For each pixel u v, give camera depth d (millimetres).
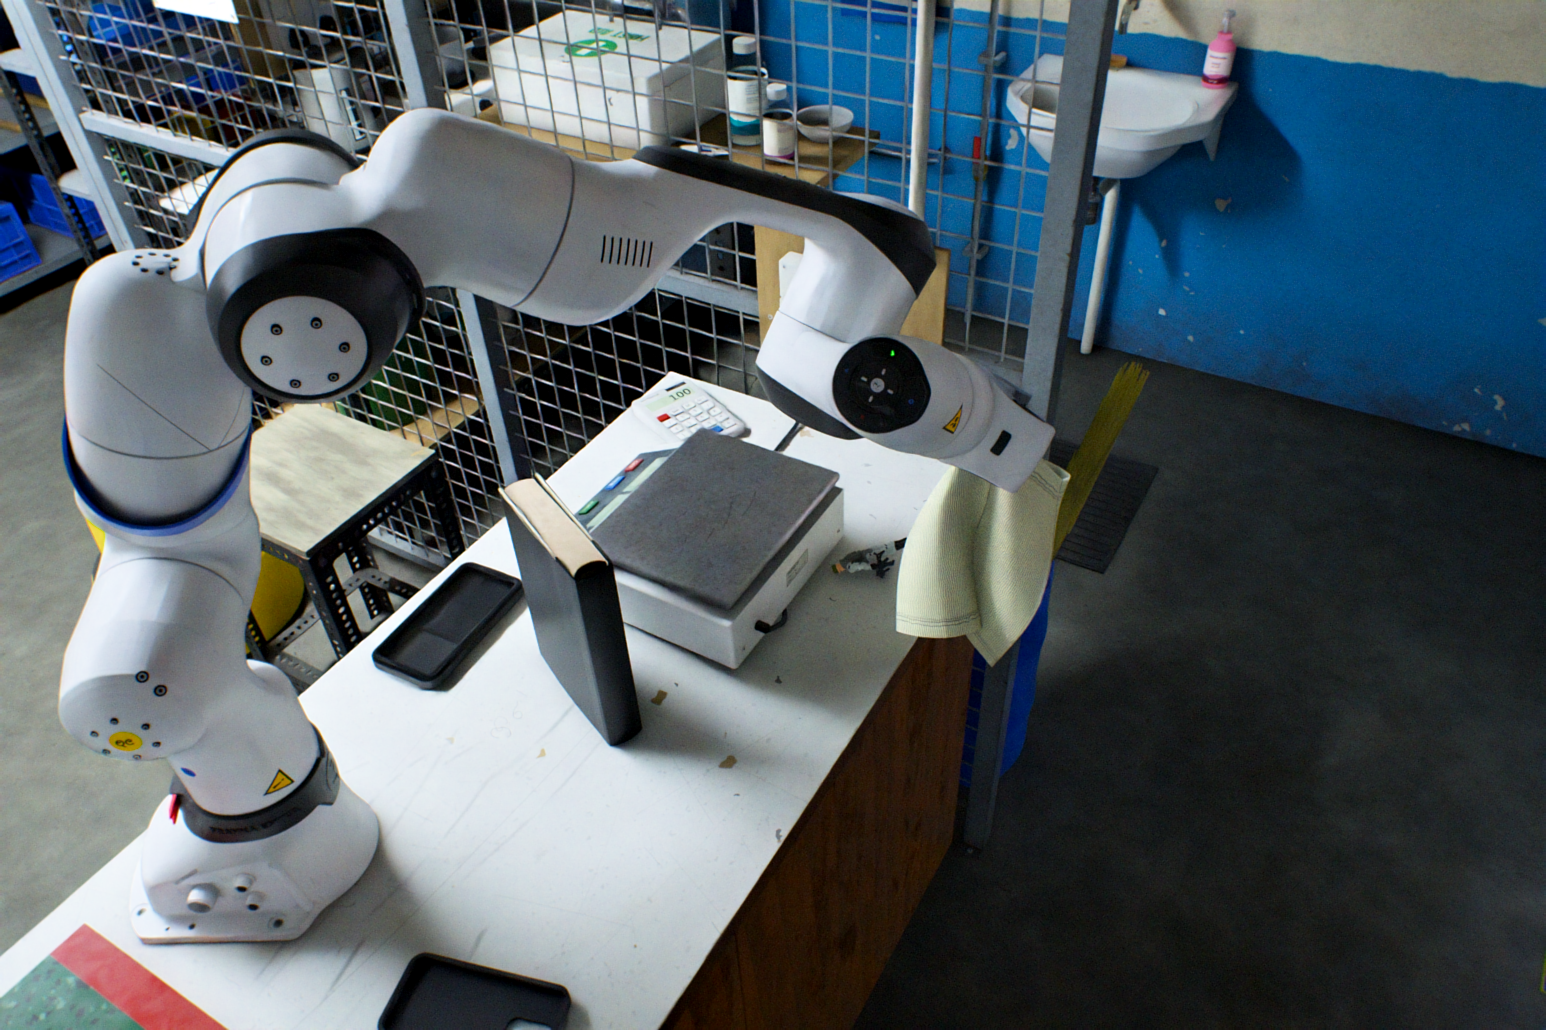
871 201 859
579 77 1615
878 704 1221
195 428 727
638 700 1223
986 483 1149
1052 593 2607
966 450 920
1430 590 2568
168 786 2285
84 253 2725
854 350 814
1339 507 2794
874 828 1500
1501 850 2064
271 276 632
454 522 2217
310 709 1230
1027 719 2182
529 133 1651
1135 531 2756
